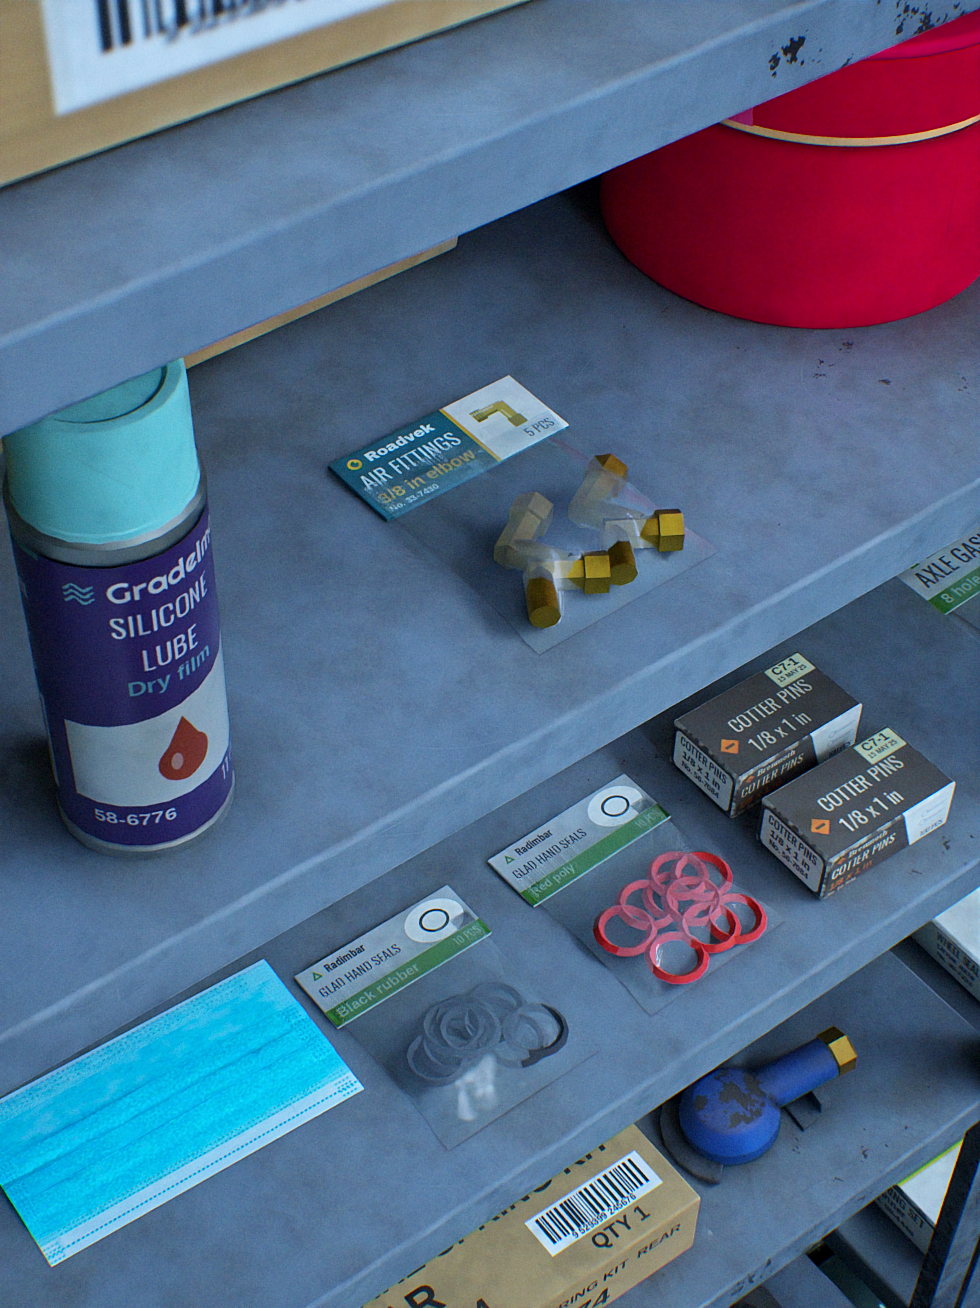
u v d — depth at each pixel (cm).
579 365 102.6
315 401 100.5
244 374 101.8
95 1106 112.3
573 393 101.3
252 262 62.6
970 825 125.9
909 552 97.4
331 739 86.8
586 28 69.8
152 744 78.3
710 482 97.3
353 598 92.0
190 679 77.3
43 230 62.0
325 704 88.0
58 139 63.1
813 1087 148.0
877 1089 151.5
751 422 100.1
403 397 100.8
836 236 100.9
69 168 64.1
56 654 75.6
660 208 103.9
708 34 69.7
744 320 105.1
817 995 121.1
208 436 98.8
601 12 70.5
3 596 91.8
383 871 86.0
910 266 103.0
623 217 107.0
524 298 106.0
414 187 64.9
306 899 83.8
